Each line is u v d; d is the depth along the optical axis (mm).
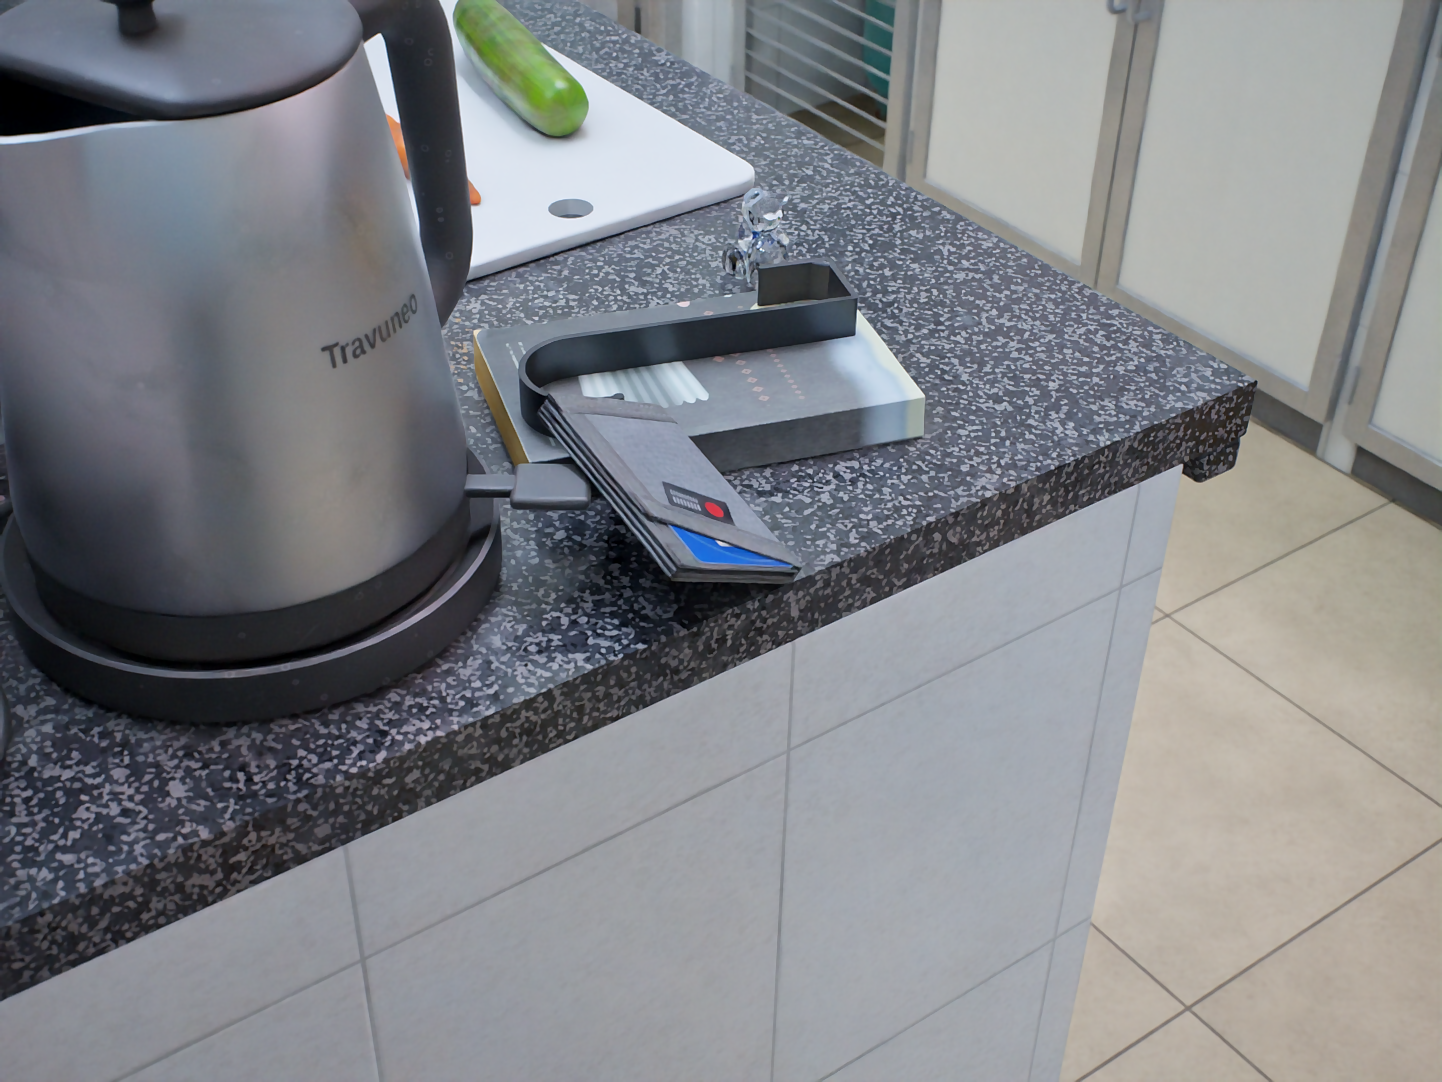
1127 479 821
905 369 847
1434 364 2106
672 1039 831
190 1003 633
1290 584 2103
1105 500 820
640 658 683
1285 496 2248
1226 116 2233
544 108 1007
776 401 784
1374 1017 1600
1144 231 2413
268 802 612
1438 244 2046
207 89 546
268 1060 673
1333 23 2060
